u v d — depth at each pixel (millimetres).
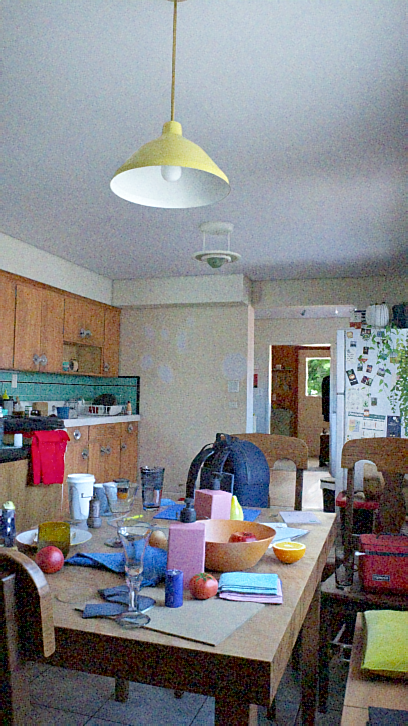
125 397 6275
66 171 3126
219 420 5940
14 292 4534
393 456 2413
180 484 6032
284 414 10827
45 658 999
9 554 648
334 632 2574
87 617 1037
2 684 633
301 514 1980
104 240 4554
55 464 2571
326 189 3323
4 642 627
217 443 2343
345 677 2338
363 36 1880
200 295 5814
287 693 2205
